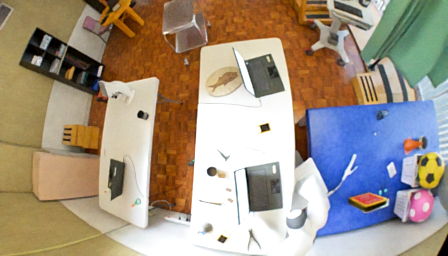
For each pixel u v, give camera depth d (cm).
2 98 147.7
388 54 72.2
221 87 128.2
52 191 151.6
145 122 155.2
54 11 221.5
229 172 112.7
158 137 232.0
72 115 284.4
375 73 114.1
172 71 249.2
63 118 264.1
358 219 72.1
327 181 98.2
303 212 50.3
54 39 218.4
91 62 315.9
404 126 63.2
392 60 70.1
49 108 235.7
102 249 87.5
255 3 215.4
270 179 97.9
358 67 130.8
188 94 227.4
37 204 123.1
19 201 108.2
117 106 178.8
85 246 84.3
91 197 207.3
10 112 162.2
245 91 121.4
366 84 113.5
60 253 64.0
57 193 157.7
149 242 111.8
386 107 79.1
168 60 258.5
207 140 125.2
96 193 218.9
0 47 132.5
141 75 277.1
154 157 227.3
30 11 170.9
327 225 86.4
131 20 347.4
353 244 55.9
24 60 165.1
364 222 67.4
